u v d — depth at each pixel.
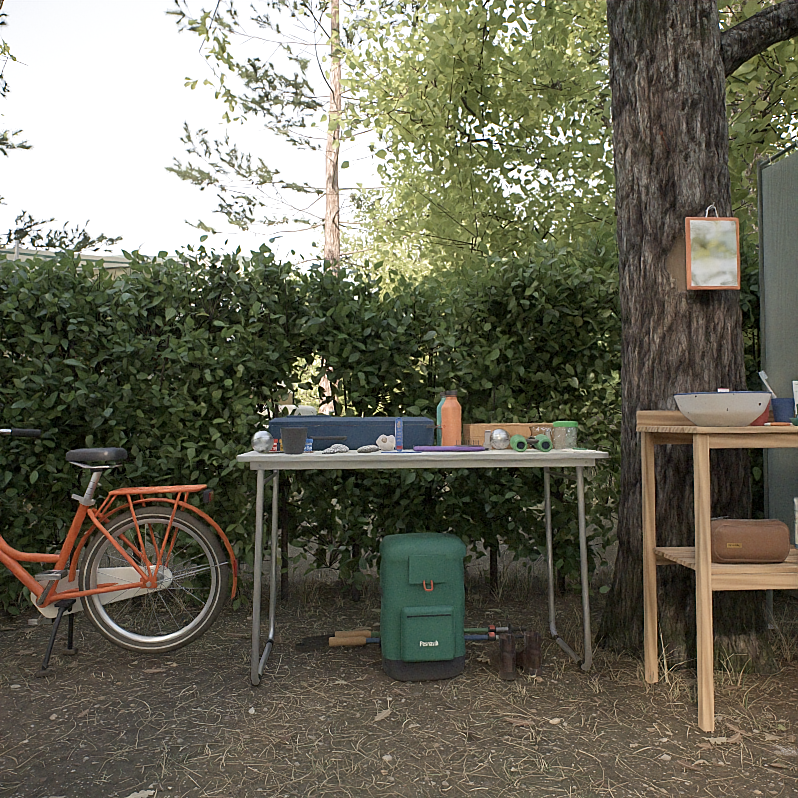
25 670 2.276
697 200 2.310
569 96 5.608
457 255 5.780
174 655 2.420
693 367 2.303
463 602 2.199
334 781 1.567
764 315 2.722
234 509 2.932
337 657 2.388
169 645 2.330
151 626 2.769
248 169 10.674
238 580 2.964
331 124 6.445
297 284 3.199
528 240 5.999
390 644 2.156
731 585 1.817
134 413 2.905
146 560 2.288
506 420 3.059
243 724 1.852
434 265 6.262
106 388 2.914
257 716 1.916
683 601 2.277
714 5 2.380
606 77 4.348
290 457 2.069
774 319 2.661
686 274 2.247
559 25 5.177
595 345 2.991
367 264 3.041
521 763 1.633
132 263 3.184
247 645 2.526
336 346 2.874
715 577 1.814
